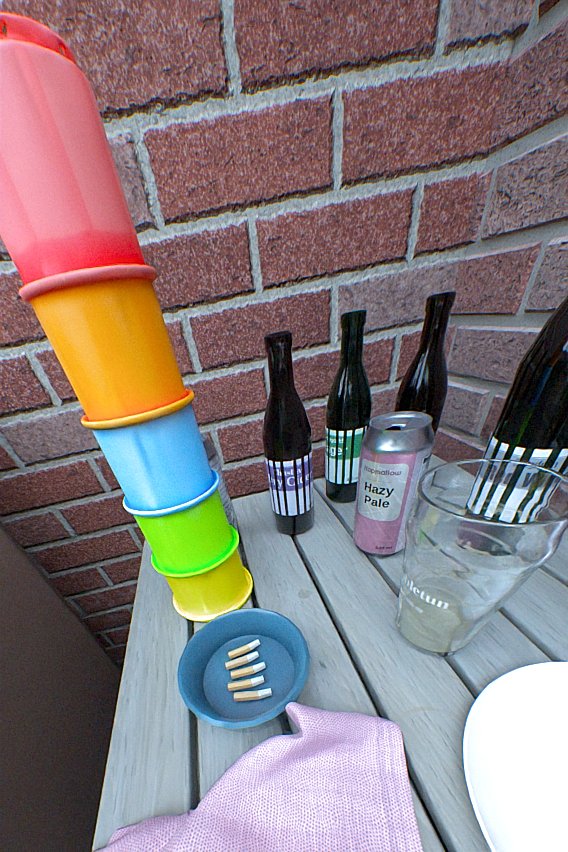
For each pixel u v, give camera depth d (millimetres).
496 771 189
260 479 599
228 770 207
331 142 335
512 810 175
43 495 538
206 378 465
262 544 418
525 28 303
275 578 364
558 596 283
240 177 340
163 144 316
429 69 316
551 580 297
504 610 285
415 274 428
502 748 197
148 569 418
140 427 198
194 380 464
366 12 288
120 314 164
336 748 209
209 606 319
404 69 313
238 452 553
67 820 401
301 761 208
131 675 295
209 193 343
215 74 294
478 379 453
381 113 329
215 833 179
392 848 176
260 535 435
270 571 374
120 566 678
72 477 527
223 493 364
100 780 494
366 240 394
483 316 421
